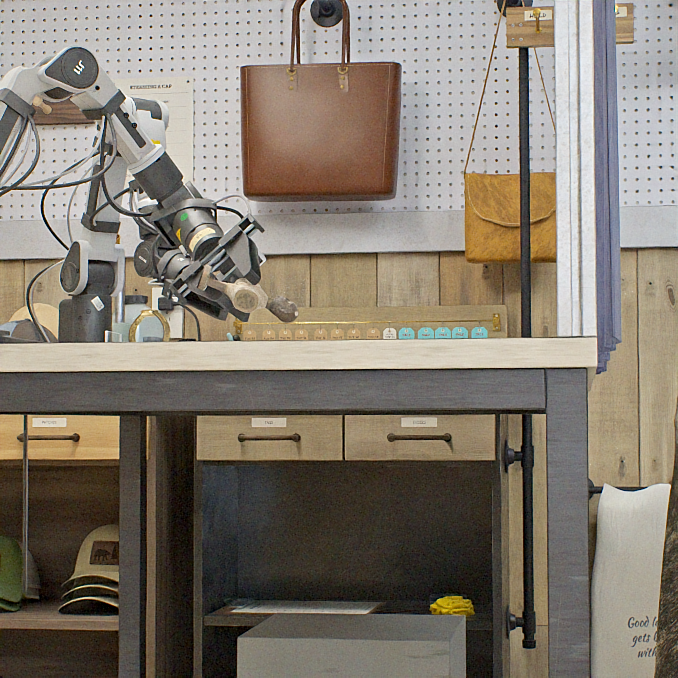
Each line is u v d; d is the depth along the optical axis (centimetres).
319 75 344.4
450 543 345.8
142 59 364.7
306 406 167.0
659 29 349.9
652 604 335.4
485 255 338.1
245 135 346.1
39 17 368.9
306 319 351.9
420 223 351.3
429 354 164.3
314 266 356.4
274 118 344.4
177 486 332.1
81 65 213.8
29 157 367.5
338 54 357.9
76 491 359.0
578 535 162.1
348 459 313.7
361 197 345.3
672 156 348.1
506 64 352.2
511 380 163.9
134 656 300.4
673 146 345.8
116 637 355.9
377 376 166.1
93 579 332.8
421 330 344.5
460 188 352.3
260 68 346.8
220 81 361.7
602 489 338.6
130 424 302.8
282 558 351.1
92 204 265.1
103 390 170.5
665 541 186.2
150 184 222.4
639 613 335.4
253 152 344.7
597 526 337.7
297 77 345.2
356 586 348.4
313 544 350.3
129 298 341.6
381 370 166.0
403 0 356.3
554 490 162.7
